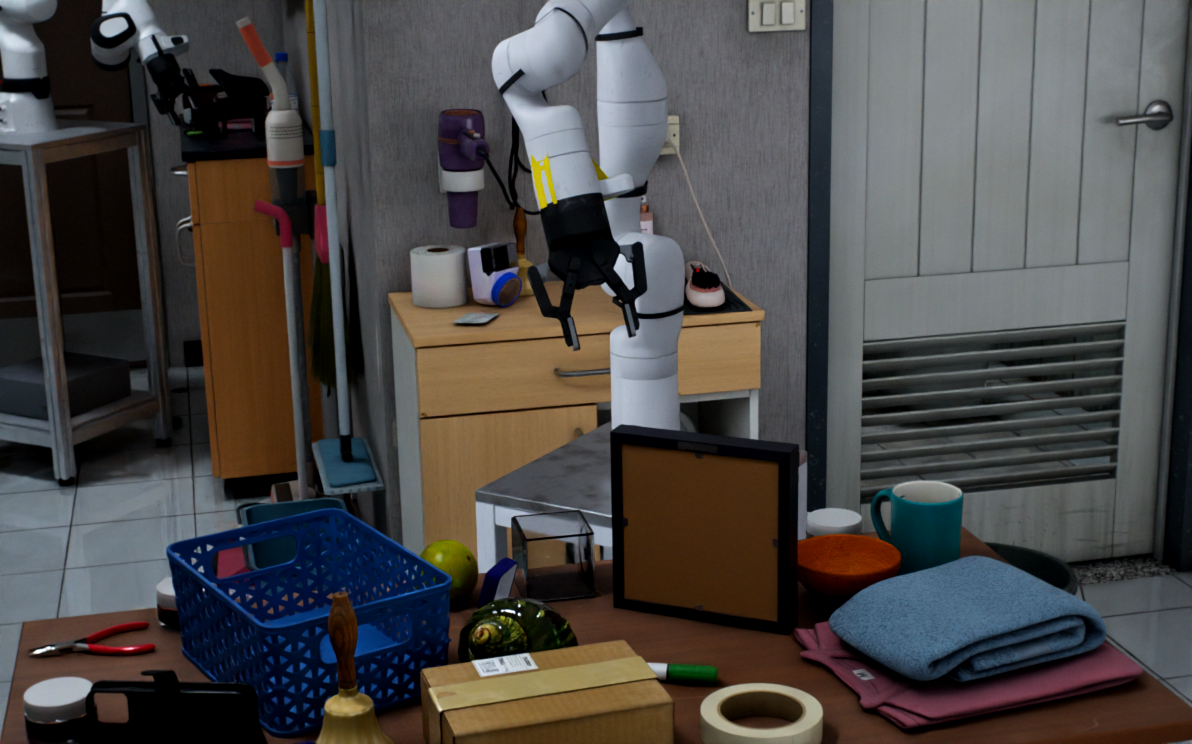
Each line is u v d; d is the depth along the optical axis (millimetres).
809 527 2064
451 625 1900
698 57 3395
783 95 3453
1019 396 5281
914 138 3637
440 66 3289
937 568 1837
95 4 5496
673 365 2395
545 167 2015
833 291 3677
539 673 1613
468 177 3205
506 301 3218
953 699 1670
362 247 3605
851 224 3648
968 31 3605
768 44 3420
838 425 3757
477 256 3196
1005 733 1633
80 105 5563
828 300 3577
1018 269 3761
